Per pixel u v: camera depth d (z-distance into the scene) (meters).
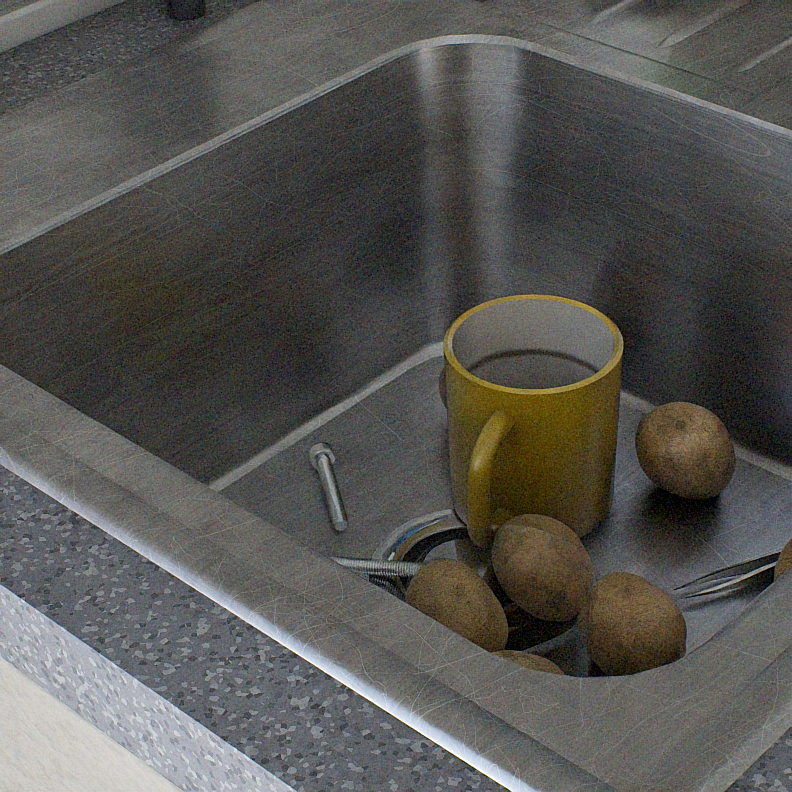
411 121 0.952
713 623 0.835
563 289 0.980
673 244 0.917
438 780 0.536
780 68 0.912
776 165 0.856
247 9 0.973
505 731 0.546
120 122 0.876
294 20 0.964
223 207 0.875
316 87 0.899
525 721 0.550
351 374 0.982
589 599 0.793
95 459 0.662
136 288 0.850
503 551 0.820
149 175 0.837
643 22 0.961
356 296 0.965
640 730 0.546
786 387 0.903
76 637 0.591
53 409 0.688
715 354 0.926
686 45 0.937
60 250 0.811
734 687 0.559
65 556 0.623
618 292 0.954
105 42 0.956
